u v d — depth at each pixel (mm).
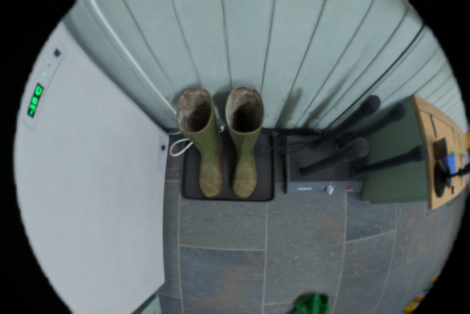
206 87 514
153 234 606
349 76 407
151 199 614
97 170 331
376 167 529
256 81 482
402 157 391
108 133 370
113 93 369
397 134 505
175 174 790
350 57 335
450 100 265
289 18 262
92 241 280
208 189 714
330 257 696
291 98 563
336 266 683
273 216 747
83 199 275
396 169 513
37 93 109
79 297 149
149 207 595
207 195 719
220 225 740
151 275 533
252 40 330
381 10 162
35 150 133
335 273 674
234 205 759
